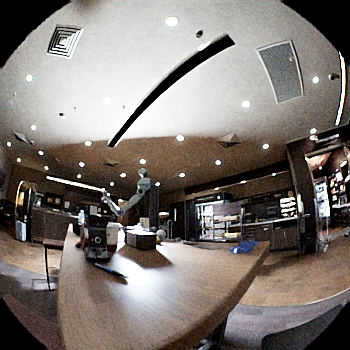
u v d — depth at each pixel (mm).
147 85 1445
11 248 778
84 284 152
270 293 934
